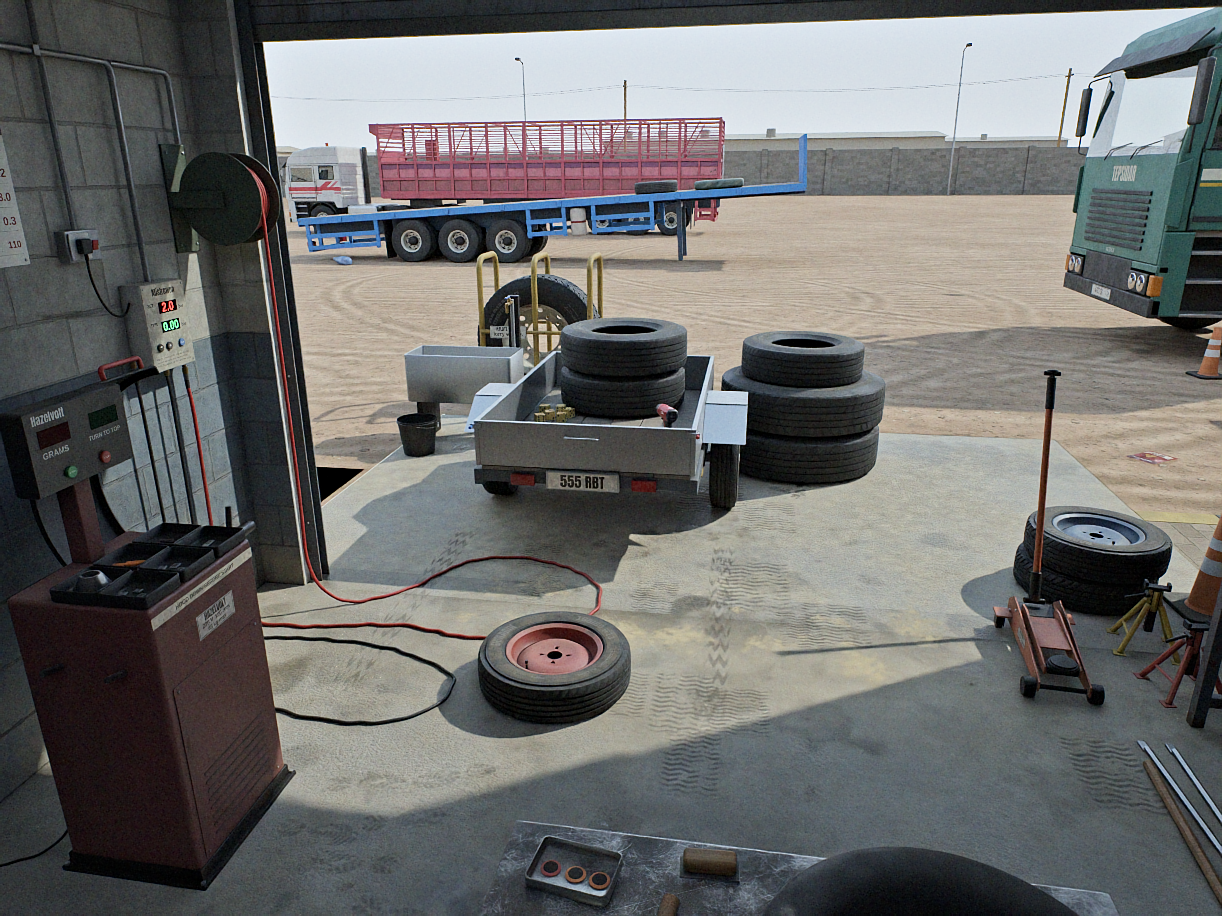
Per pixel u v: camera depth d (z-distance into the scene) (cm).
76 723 219.1
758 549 432.1
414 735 290.9
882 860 117.8
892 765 274.3
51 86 266.8
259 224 329.1
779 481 526.7
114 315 290.7
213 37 323.6
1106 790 262.5
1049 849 239.9
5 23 249.6
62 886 230.1
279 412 370.8
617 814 254.3
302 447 380.7
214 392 355.8
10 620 261.4
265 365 364.6
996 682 318.3
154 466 313.5
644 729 293.1
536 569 412.2
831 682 319.1
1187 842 238.7
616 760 277.7
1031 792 261.9
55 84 268.3
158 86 314.0
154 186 314.4
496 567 414.6
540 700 291.3
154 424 320.7
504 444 411.5
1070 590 365.3
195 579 220.8
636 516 474.8
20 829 250.4
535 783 267.5
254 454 379.8
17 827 251.1
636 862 129.4
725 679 321.6
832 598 381.9
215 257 352.0
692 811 255.3
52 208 269.5
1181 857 236.7
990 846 241.1
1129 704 304.6
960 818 251.6
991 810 254.7
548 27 309.3
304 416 383.3
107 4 287.8
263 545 394.8
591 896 121.1
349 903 224.0
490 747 284.5
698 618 365.7
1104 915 119.6
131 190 297.4
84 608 206.4
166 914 221.1
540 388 529.7
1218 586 357.8
